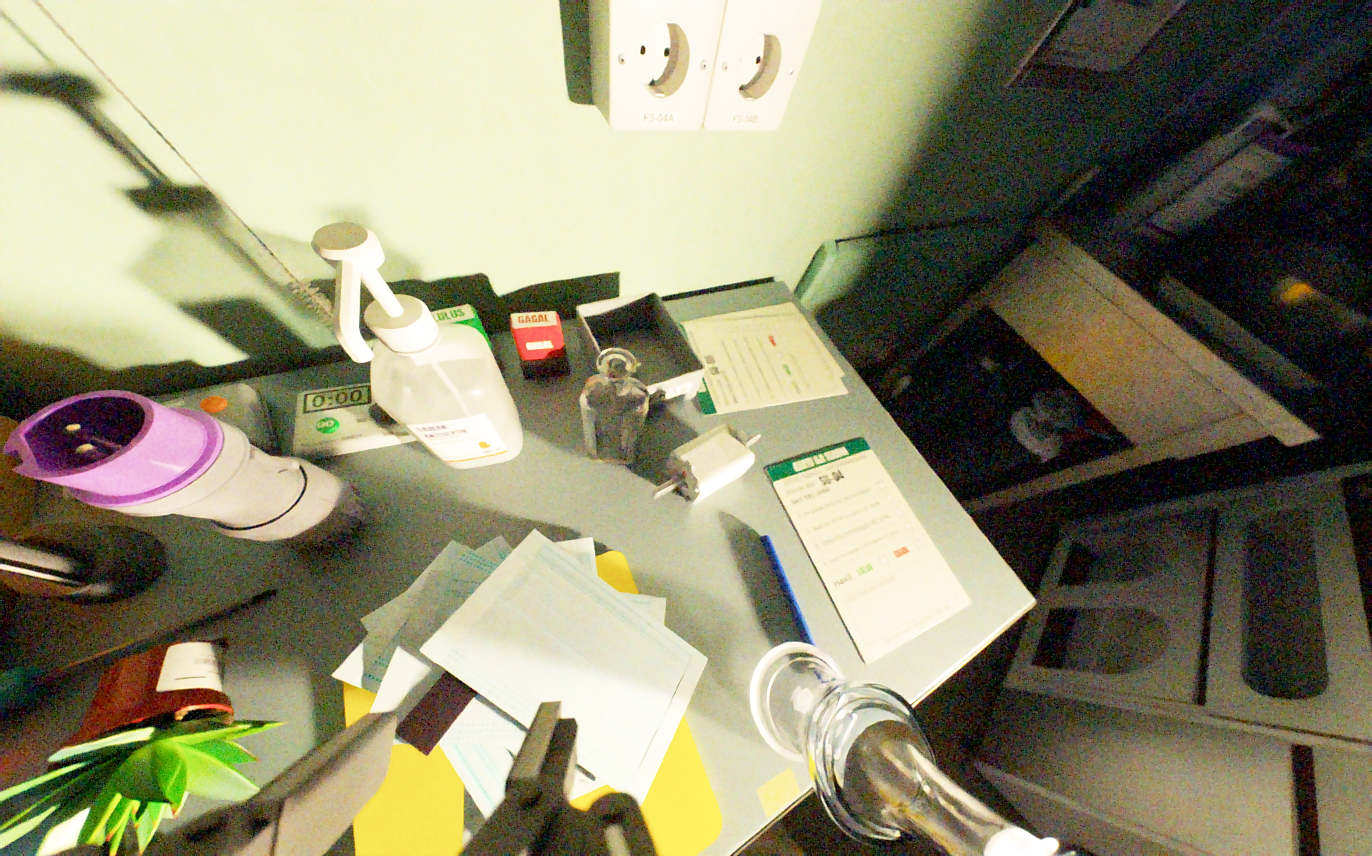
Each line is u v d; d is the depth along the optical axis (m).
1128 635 0.993
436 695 0.217
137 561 0.253
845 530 0.383
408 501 0.318
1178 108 0.644
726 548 0.351
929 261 0.701
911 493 0.422
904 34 0.338
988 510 1.421
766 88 0.294
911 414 1.283
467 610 0.235
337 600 0.276
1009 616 0.373
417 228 0.307
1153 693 0.785
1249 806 0.584
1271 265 0.592
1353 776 0.537
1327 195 2.174
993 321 1.401
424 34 0.219
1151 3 0.419
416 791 0.235
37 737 0.219
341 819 0.091
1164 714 0.744
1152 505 1.138
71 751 0.169
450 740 0.212
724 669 0.303
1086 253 0.707
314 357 0.367
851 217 0.528
